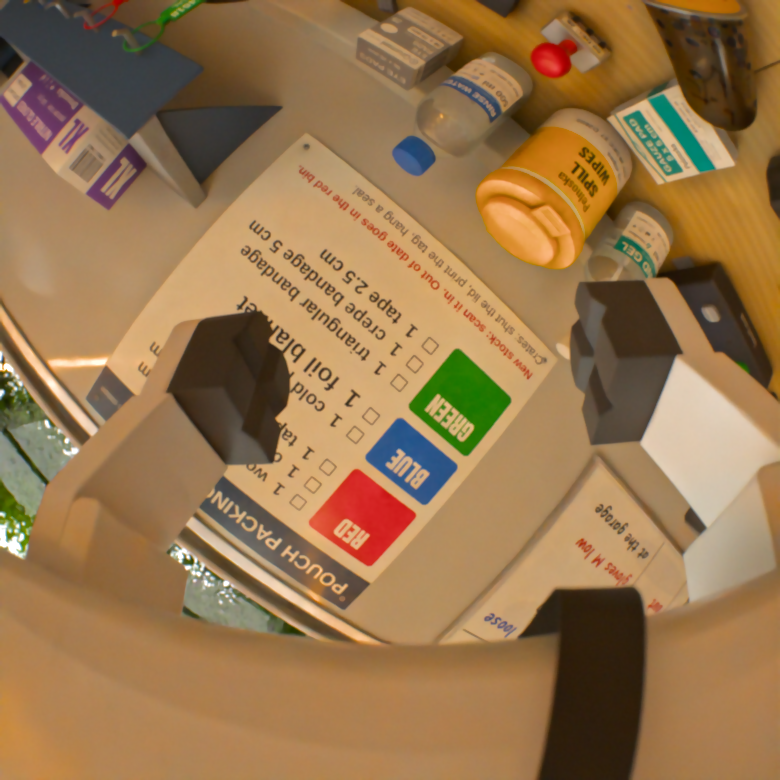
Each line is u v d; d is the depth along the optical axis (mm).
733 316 379
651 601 572
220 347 58
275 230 448
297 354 460
